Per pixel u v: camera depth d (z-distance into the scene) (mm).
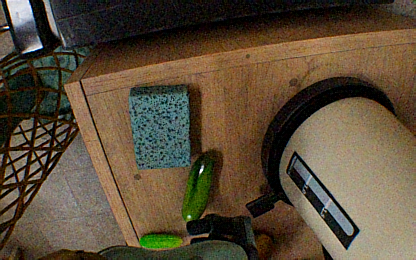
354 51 310
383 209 199
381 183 212
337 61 314
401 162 214
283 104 331
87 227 1571
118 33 327
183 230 406
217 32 378
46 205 1464
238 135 343
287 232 439
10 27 307
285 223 428
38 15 307
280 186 368
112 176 350
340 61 314
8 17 300
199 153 348
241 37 338
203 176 329
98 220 1555
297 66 311
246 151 355
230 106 324
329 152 262
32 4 299
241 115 331
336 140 264
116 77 291
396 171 211
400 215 188
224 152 352
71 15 309
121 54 351
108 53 369
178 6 322
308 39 298
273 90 321
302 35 314
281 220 424
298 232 444
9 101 534
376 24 332
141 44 382
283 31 340
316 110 302
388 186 207
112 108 306
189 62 294
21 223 1506
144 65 292
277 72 311
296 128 310
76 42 324
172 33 415
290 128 319
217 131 336
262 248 419
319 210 255
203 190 337
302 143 294
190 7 324
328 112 291
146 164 314
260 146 354
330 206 242
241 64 302
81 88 293
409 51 318
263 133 346
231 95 317
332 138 268
